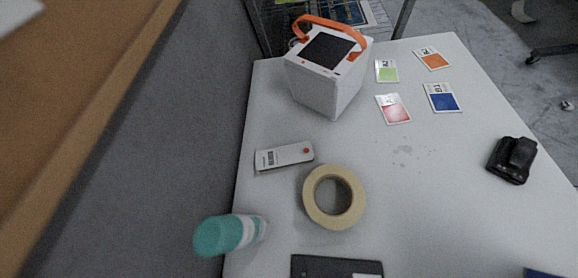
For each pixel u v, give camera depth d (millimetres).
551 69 1393
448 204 342
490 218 321
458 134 403
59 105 148
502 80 1416
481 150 379
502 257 294
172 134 273
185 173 292
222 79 438
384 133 433
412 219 339
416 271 303
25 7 133
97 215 175
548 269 279
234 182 450
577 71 1350
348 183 346
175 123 281
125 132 207
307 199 344
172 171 267
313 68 361
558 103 1258
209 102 376
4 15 124
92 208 171
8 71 125
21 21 131
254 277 335
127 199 203
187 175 296
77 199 162
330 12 889
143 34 222
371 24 791
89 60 170
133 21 217
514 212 320
